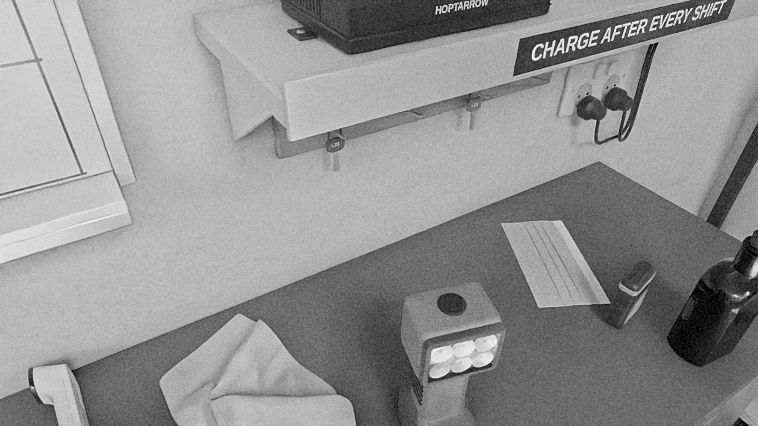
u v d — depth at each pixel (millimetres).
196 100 495
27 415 539
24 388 566
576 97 800
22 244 395
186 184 537
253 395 560
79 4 387
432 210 778
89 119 437
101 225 421
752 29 1005
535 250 755
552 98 787
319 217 662
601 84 818
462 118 705
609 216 825
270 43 394
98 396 557
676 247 767
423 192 745
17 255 398
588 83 795
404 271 718
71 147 442
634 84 887
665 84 942
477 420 542
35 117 415
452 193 782
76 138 440
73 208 427
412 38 392
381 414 546
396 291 687
